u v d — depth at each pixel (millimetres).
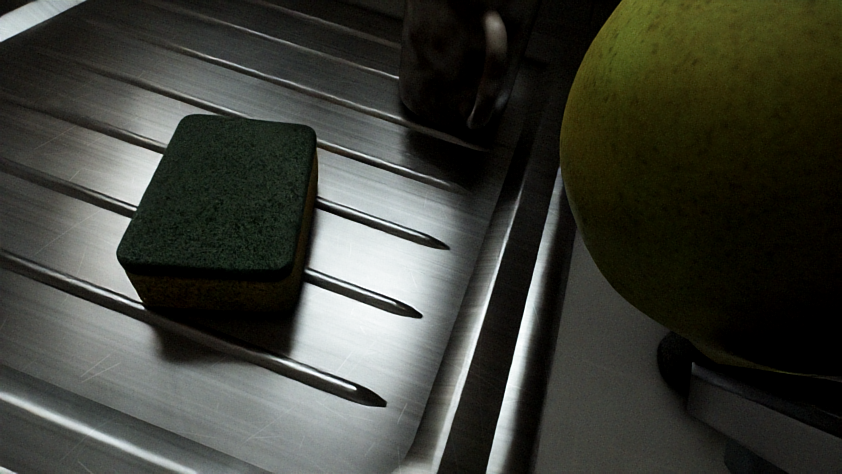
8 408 165
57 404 170
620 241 64
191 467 162
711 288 56
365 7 399
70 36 315
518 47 277
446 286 234
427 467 174
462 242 253
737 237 50
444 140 306
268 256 188
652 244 59
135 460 161
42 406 167
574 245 259
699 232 53
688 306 61
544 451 186
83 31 321
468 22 253
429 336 215
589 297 238
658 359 217
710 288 56
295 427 182
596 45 68
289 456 175
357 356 204
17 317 192
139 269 179
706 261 54
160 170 207
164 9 354
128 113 277
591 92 65
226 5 371
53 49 300
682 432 200
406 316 219
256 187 210
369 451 180
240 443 175
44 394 172
